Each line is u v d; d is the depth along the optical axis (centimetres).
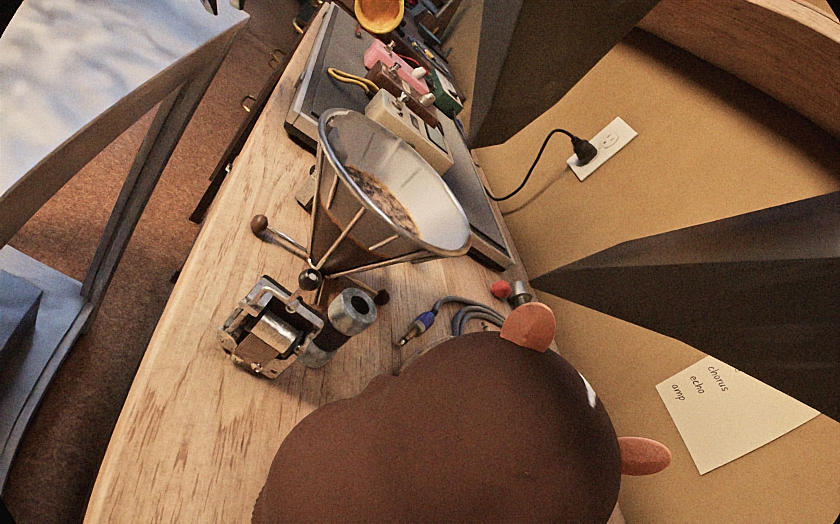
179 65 34.0
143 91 28.8
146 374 18.1
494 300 51.5
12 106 18.8
